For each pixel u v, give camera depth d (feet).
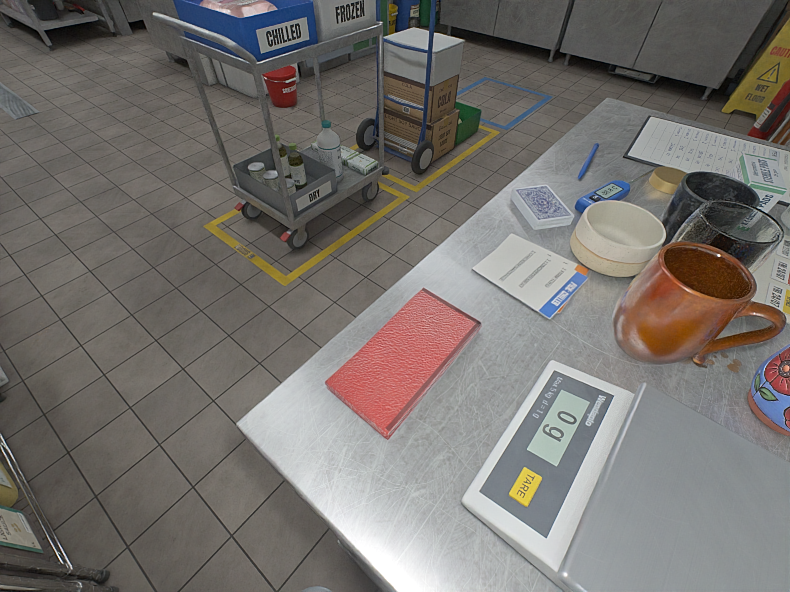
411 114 7.441
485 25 12.497
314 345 4.906
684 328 1.158
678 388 1.322
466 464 1.143
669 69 10.190
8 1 12.544
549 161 2.324
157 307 5.276
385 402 1.210
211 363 4.706
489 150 8.330
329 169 5.900
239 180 5.970
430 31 6.040
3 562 2.399
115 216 6.591
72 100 9.669
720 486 0.946
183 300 5.367
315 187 5.657
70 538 3.478
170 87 10.317
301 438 1.186
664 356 1.263
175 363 4.698
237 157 7.959
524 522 0.951
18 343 4.852
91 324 5.067
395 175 7.602
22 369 4.608
